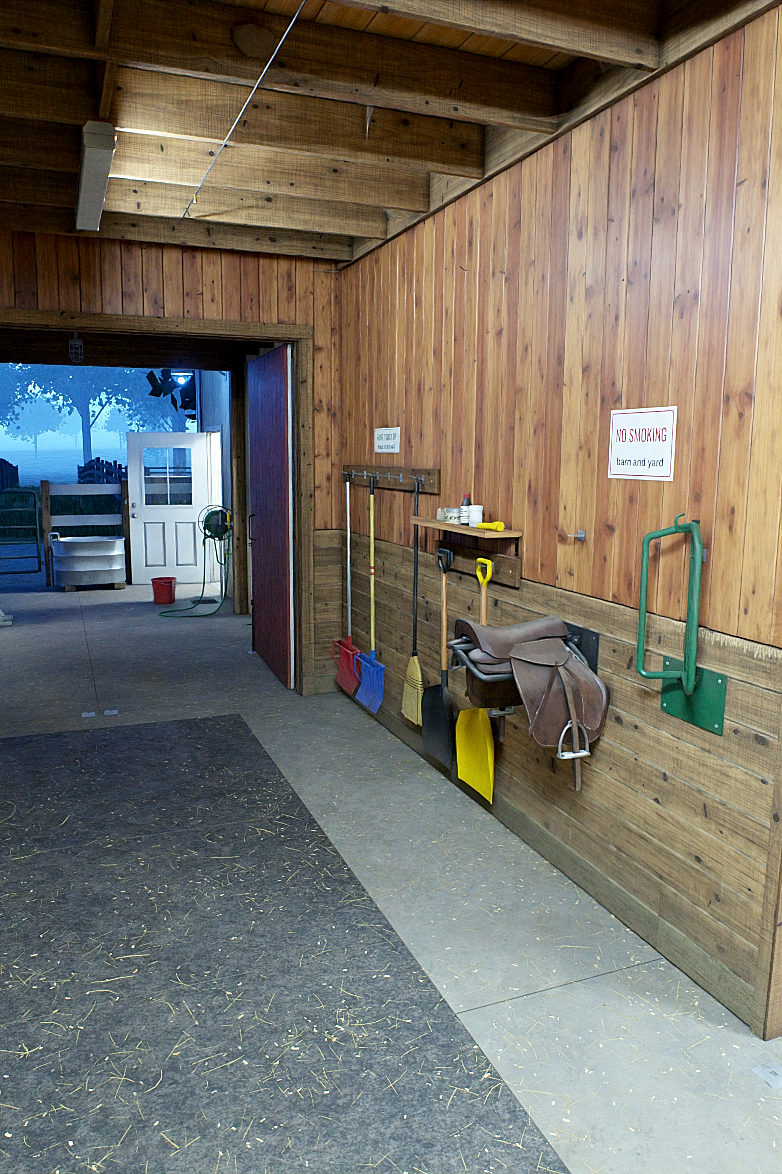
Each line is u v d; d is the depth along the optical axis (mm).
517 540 3807
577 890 3478
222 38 2782
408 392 4887
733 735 2633
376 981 2865
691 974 2866
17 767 4779
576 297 3293
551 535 3553
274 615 6693
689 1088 2374
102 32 2546
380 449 5338
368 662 5613
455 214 4217
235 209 4622
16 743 5173
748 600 2548
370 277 5356
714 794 2726
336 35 2918
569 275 3328
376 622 5581
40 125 3678
